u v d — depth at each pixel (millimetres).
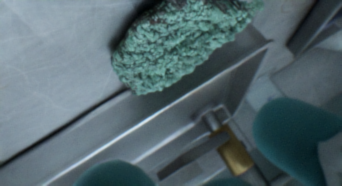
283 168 78
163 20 149
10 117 181
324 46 551
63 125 239
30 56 143
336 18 397
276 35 375
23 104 177
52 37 140
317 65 643
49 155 230
